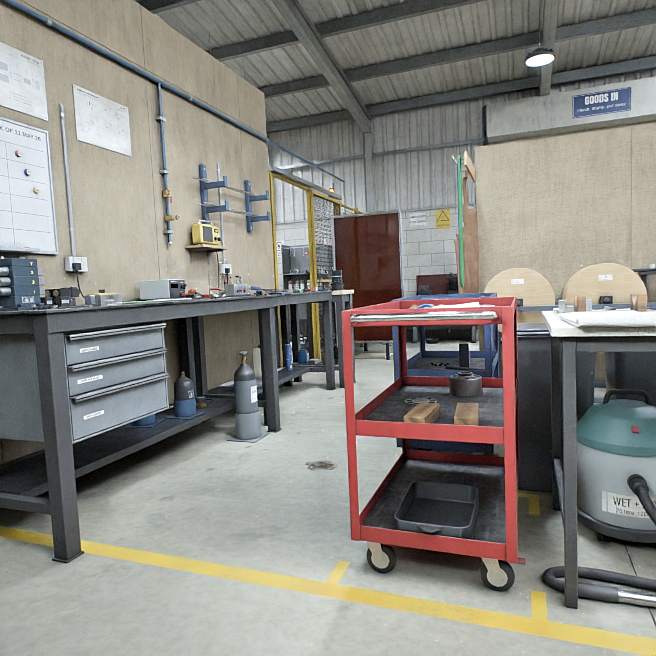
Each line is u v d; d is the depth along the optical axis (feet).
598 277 12.292
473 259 14.263
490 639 4.398
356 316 4.920
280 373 14.670
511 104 24.018
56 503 5.978
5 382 6.457
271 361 10.966
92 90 9.599
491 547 4.894
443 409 6.103
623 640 4.310
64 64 9.018
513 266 14.689
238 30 21.240
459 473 7.063
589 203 13.871
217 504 7.455
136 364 7.221
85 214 9.403
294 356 16.919
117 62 10.206
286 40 21.118
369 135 27.459
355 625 4.659
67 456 6.018
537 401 7.229
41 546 6.426
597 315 4.290
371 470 8.541
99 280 9.690
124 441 8.507
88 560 6.030
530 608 4.787
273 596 5.157
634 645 4.246
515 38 21.323
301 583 5.357
